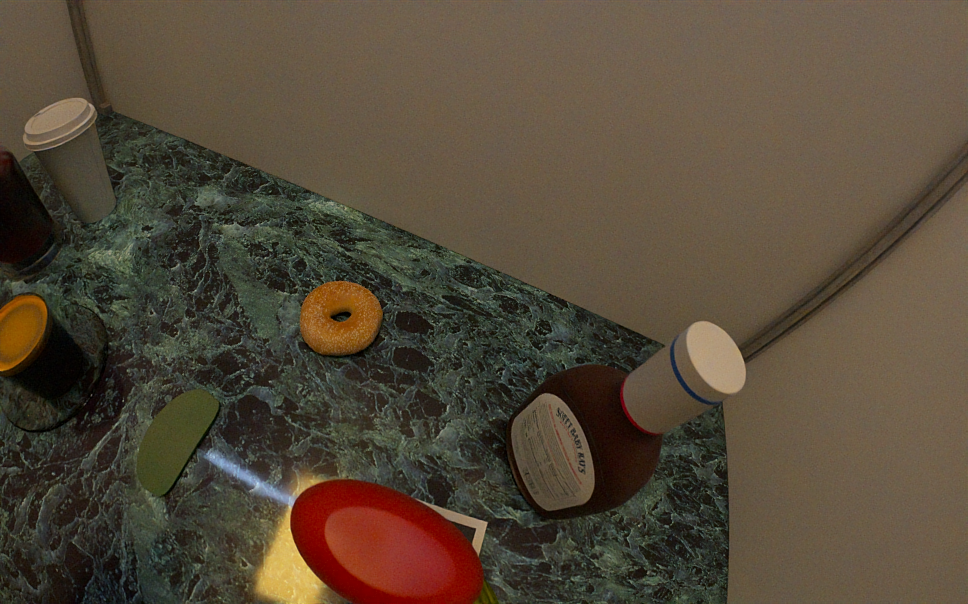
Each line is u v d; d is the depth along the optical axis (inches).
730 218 13.18
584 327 18.46
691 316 17.49
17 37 8.53
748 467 14.40
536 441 10.72
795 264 13.49
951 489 5.39
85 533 6.36
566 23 10.05
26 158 12.39
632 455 7.91
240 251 14.71
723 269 14.97
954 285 7.39
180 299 12.37
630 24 9.51
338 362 13.39
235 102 15.06
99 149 11.15
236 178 17.16
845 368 11.41
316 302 13.50
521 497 12.39
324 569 4.36
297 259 15.51
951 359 6.91
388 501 5.26
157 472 8.48
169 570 7.06
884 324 10.13
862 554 7.22
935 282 8.22
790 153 10.51
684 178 12.70
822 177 10.57
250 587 7.81
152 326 11.27
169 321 11.68
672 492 14.11
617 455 7.95
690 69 9.91
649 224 14.60
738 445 15.71
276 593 8.00
